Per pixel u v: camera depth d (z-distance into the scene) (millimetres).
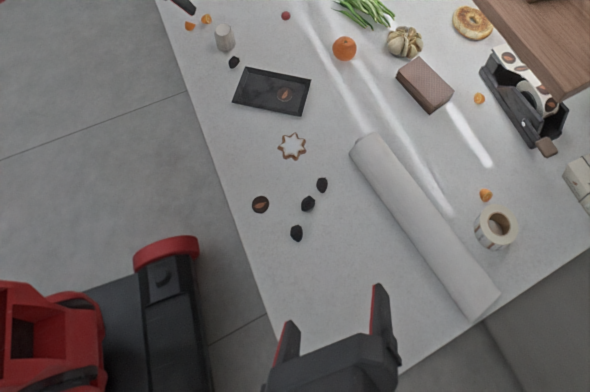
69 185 1837
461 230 967
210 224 1793
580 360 1209
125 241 1736
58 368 932
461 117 1121
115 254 1708
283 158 1027
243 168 1008
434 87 1116
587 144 1105
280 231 939
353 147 1015
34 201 1793
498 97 1141
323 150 1046
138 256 1556
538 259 946
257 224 943
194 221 1795
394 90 1150
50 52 2179
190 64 1149
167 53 2225
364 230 952
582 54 885
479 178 1036
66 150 1917
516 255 947
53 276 1652
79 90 2078
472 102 1148
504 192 1021
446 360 1597
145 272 1502
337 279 896
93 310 1080
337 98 1125
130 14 2342
